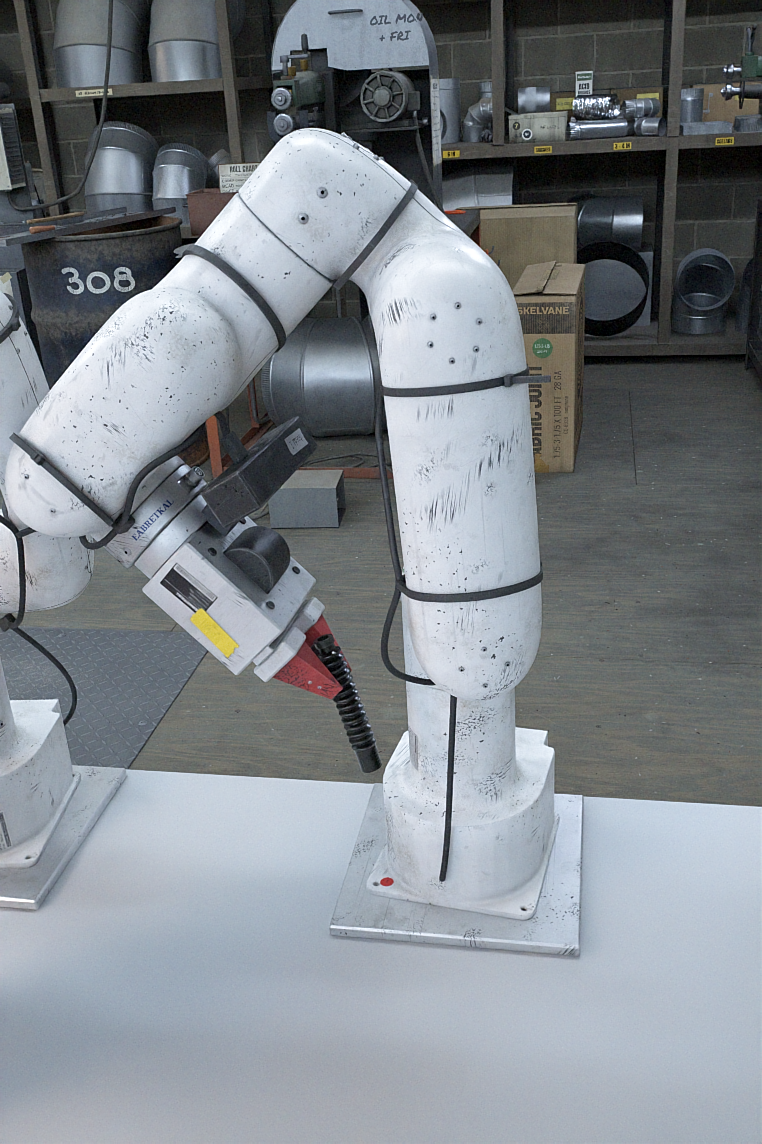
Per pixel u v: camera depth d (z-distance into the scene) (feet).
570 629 9.166
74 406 2.078
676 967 2.522
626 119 16.157
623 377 16.414
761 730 7.638
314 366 13.594
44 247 12.178
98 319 12.354
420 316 1.889
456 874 2.651
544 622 9.308
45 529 2.172
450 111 16.969
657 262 18.635
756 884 2.759
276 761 7.624
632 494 11.949
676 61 15.212
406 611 2.392
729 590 9.668
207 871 2.924
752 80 16.916
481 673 2.161
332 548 11.040
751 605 9.381
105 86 13.473
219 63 16.844
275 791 3.237
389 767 2.830
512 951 2.596
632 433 13.940
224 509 2.138
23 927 2.766
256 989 2.532
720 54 17.386
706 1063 2.277
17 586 2.671
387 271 2.009
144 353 2.038
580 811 3.018
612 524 11.203
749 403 14.824
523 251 14.961
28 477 2.123
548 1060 2.306
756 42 17.232
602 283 17.908
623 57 17.651
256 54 18.628
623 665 8.569
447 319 1.881
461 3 17.752
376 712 8.139
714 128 15.568
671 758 7.392
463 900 2.680
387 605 9.778
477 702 2.542
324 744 7.786
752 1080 2.233
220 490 2.123
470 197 16.771
